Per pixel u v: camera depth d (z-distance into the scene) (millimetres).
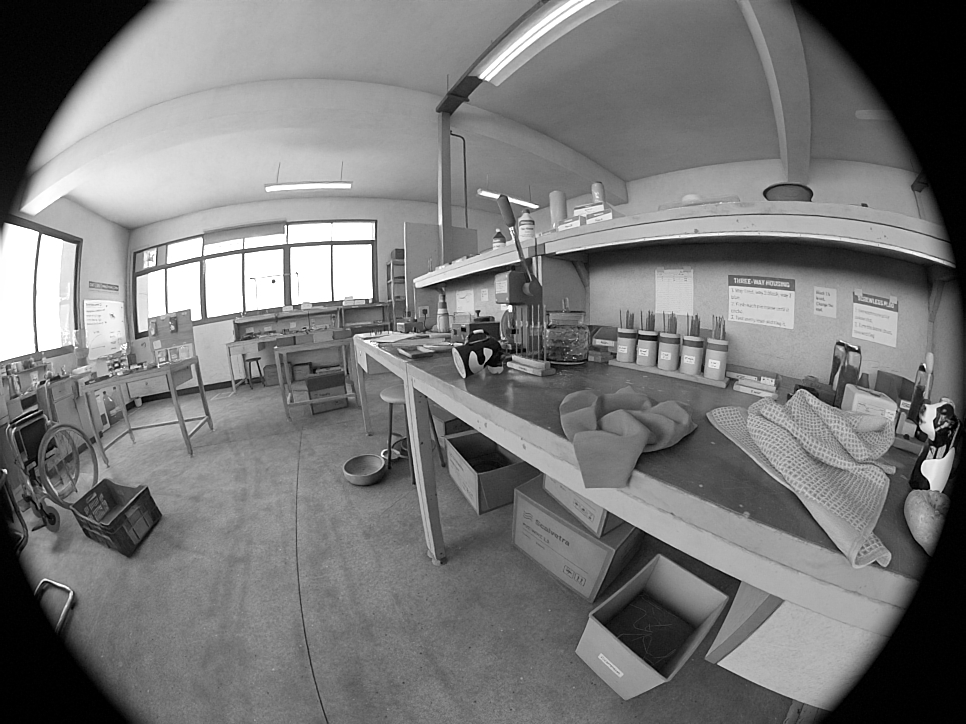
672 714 184
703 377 437
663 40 664
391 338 1370
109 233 1232
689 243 637
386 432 2095
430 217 4912
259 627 459
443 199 2027
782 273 401
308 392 2384
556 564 782
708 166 2231
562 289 975
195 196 2155
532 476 1202
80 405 818
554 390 449
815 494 85
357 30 798
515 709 335
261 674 297
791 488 116
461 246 2279
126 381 976
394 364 863
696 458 204
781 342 442
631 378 502
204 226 2742
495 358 548
